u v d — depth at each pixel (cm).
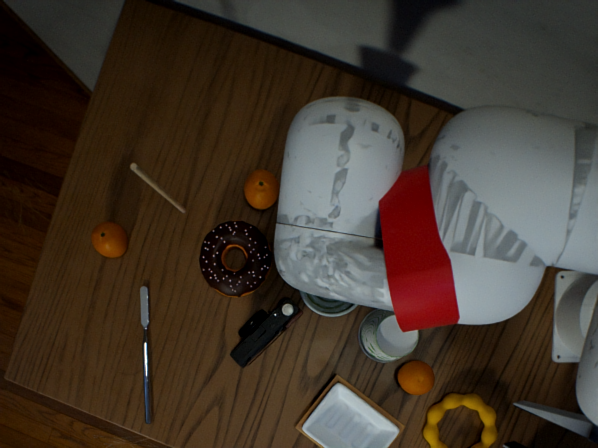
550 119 25.5
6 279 151.4
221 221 71.3
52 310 74.8
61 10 83.2
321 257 30.6
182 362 74.7
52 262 73.7
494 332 71.1
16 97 143.1
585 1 41.1
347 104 27.9
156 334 74.3
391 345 62.0
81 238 72.9
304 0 57.2
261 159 69.6
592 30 44.1
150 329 74.2
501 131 25.5
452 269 27.7
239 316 73.1
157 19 67.6
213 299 73.0
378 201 29.7
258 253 67.6
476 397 70.5
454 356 72.0
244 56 67.7
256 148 69.5
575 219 25.1
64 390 76.5
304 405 74.4
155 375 75.2
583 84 52.2
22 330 75.5
